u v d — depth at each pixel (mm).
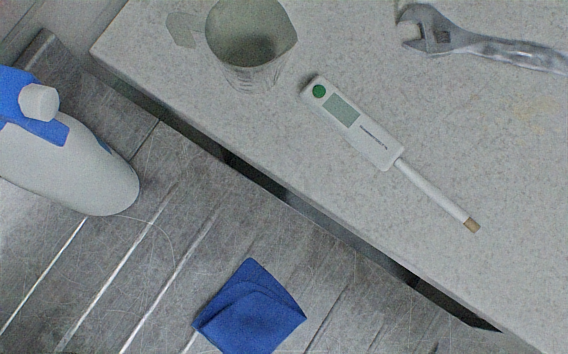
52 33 470
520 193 530
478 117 546
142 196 523
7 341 493
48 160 368
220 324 483
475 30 566
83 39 539
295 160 533
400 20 553
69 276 506
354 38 561
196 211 521
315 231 519
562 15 571
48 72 493
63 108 539
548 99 551
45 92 260
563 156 539
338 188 528
